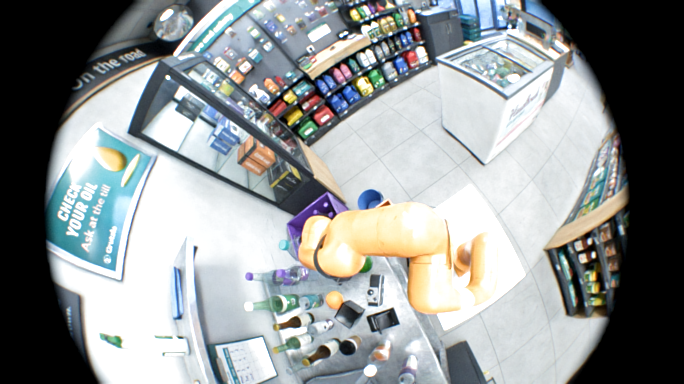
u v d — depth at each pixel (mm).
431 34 1287
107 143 232
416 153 1613
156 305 301
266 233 1080
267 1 817
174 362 231
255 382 394
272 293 787
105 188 228
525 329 614
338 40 1556
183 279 330
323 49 1620
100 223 188
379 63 1816
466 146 1356
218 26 818
